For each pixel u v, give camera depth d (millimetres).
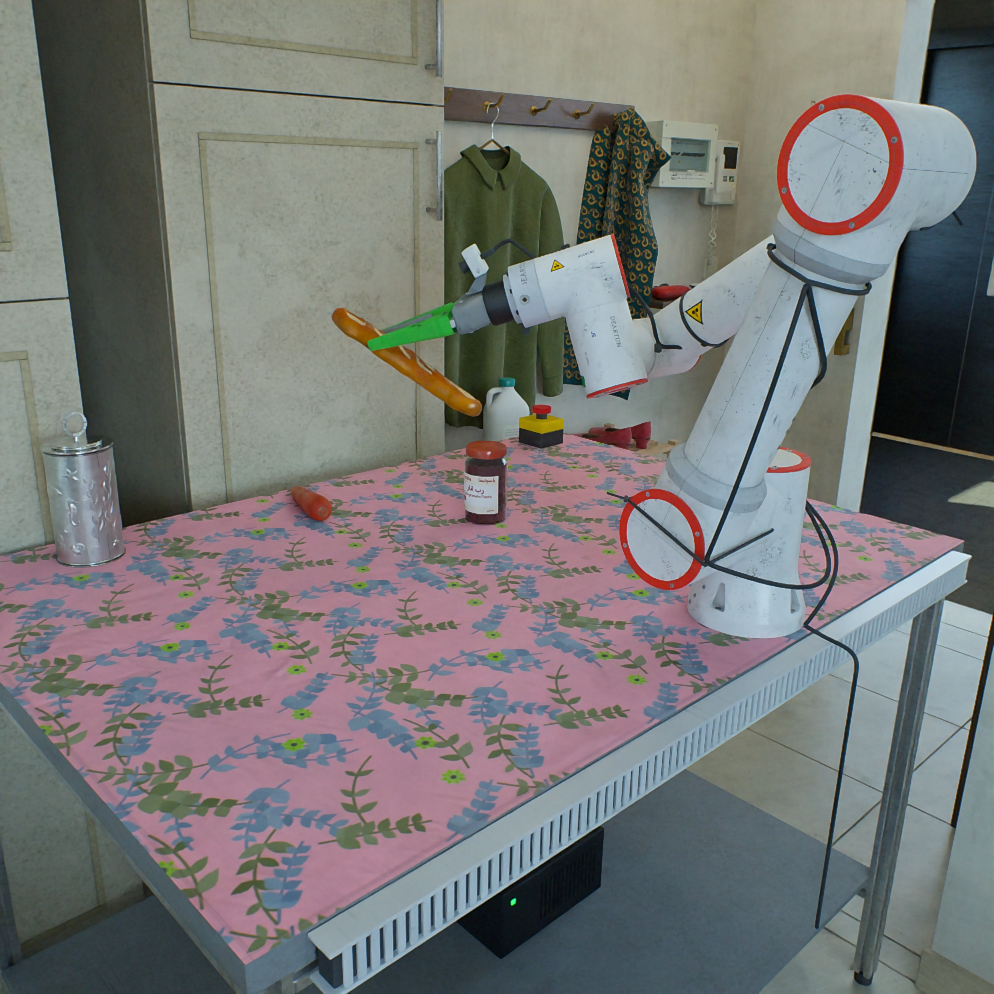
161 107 1503
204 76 1537
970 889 1661
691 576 1036
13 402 1366
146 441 1795
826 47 3132
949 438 5410
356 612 1217
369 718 980
